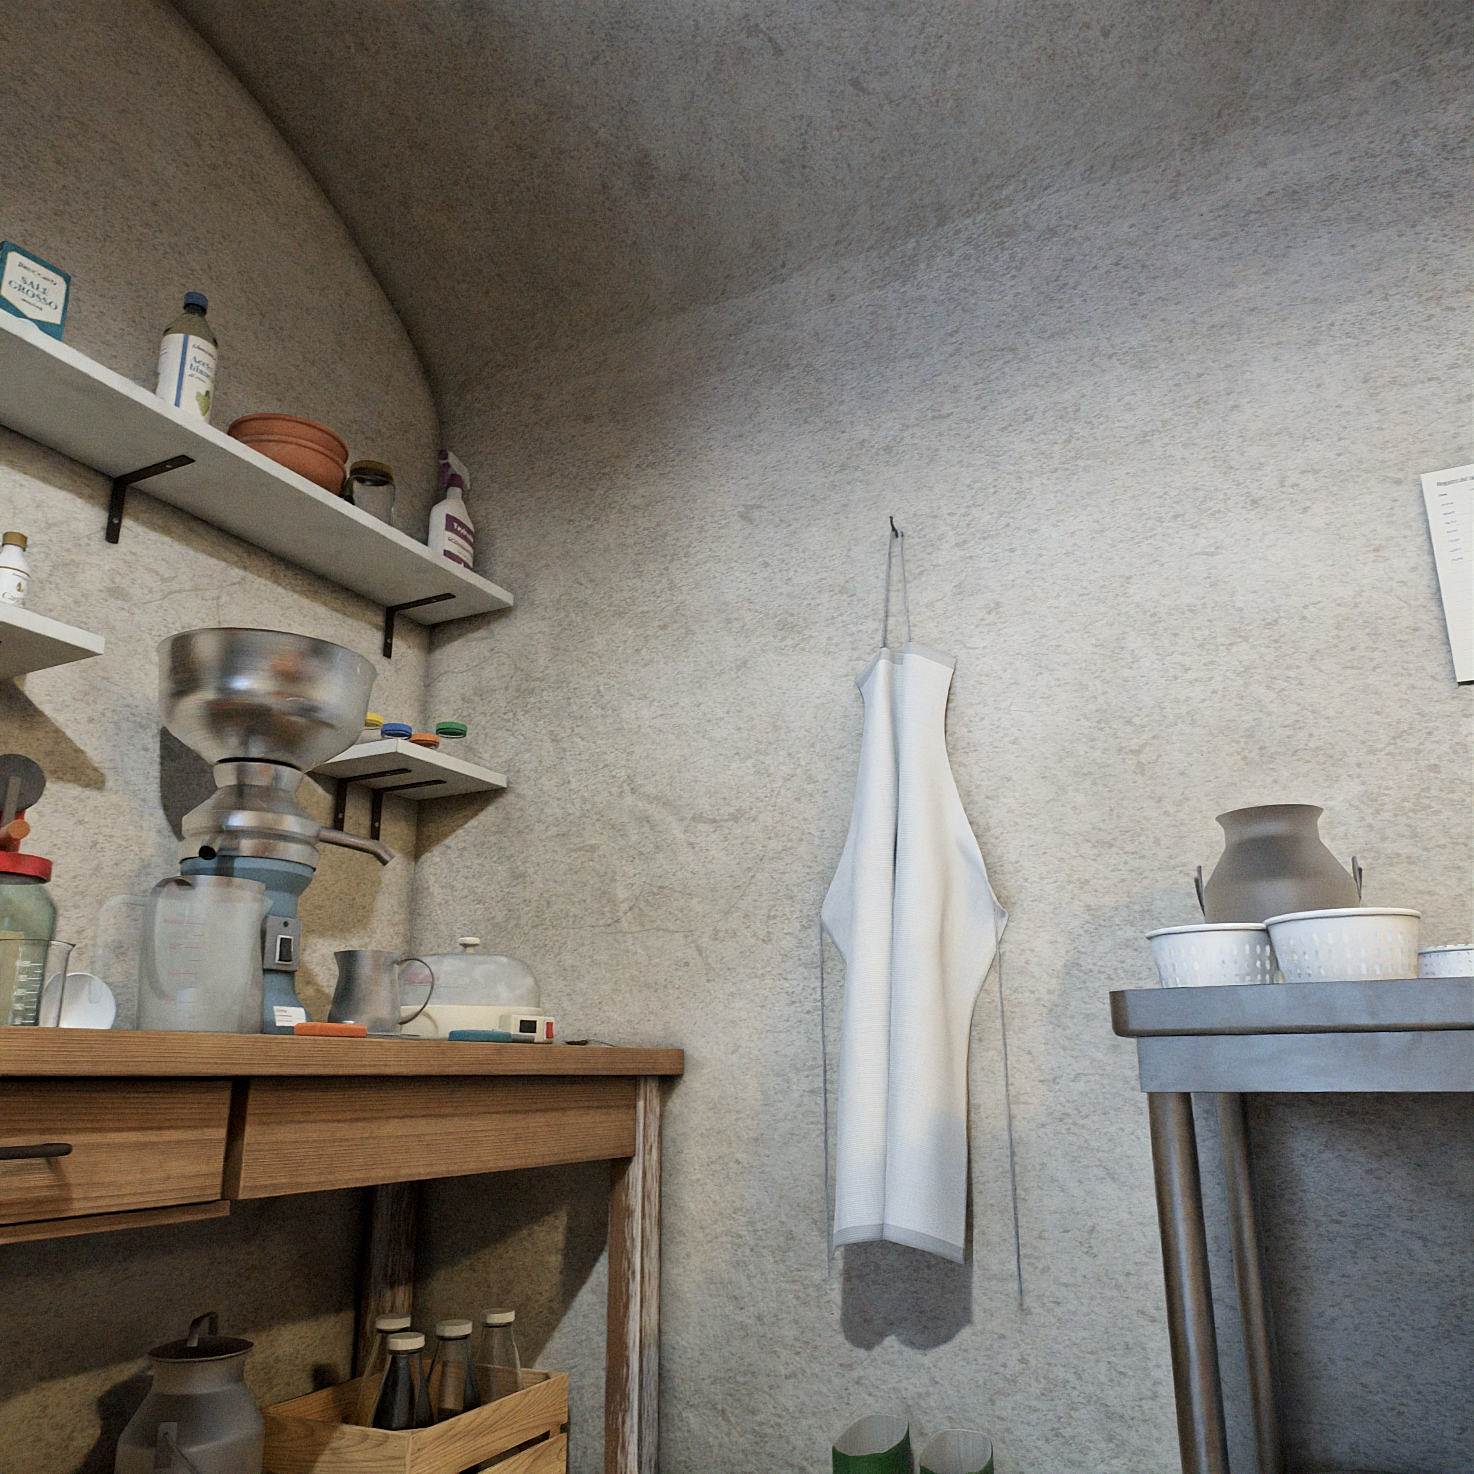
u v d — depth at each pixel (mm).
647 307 2270
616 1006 2003
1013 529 1875
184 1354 1476
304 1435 1564
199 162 2029
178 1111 1137
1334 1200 1468
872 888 1724
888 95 1942
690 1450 1765
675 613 2142
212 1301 1775
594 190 2163
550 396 2399
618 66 1996
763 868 1937
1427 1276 1408
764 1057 1858
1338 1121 1486
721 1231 1822
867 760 1819
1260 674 1655
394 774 2088
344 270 2317
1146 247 1883
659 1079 1894
